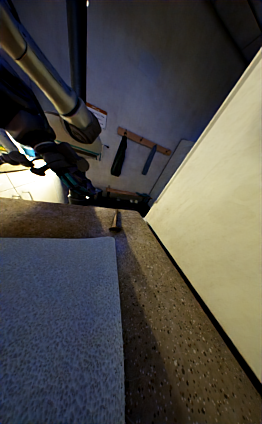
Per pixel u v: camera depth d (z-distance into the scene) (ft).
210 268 0.497
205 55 3.586
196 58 3.595
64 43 2.907
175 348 0.321
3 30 0.450
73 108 0.794
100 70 3.372
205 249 0.530
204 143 0.615
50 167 0.469
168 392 0.252
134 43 3.132
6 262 0.362
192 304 0.454
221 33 3.316
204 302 0.502
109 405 0.189
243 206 0.413
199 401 0.252
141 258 0.615
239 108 0.470
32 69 0.571
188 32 3.180
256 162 0.395
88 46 3.015
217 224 0.493
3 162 1.254
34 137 0.409
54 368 0.212
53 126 1.078
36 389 0.190
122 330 0.301
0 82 0.295
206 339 0.360
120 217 1.020
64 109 0.786
